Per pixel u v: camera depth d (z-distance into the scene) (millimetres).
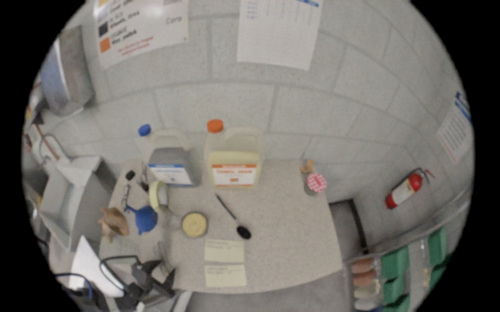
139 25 172
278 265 361
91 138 428
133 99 357
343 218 1287
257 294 795
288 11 205
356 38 229
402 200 585
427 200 375
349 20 186
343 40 248
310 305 675
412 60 183
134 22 156
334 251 381
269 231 442
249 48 296
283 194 542
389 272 351
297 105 448
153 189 384
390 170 838
